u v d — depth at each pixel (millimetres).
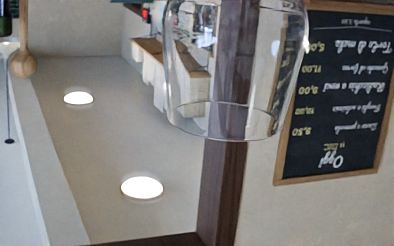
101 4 8752
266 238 2630
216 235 2497
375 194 2817
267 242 2643
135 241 2589
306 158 2515
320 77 2372
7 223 3974
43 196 3907
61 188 4051
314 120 2449
